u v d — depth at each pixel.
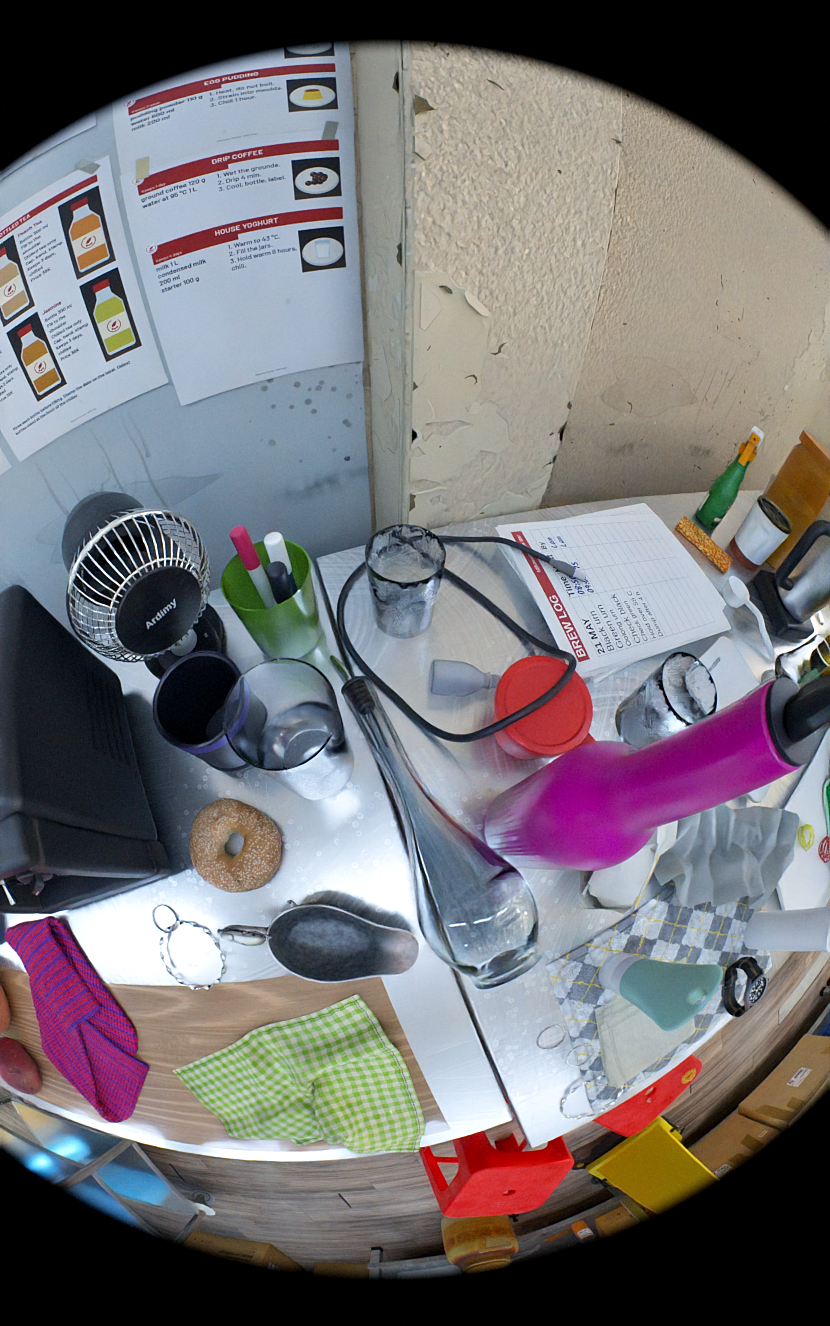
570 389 0.349
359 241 0.234
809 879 0.230
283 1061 0.211
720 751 0.089
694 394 0.485
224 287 0.239
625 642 0.383
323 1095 0.186
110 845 0.222
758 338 0.323
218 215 0.161
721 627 0.391
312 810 0.337
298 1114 0.171
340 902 0.298
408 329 0.262
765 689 0.076
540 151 0.085
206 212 0.153
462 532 0.490
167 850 0.314
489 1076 0.202
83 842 0.193
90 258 0.139
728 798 0.090
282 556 0.326
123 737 0.325
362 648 0.413
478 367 0.308
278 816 0.334
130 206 0.109
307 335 0.322
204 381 0.327
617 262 0.257
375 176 0.144
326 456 0.482
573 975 0.247
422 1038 0.230
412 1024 0.239
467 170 0.115
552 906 0.286
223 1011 0.238
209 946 0.271
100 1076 0.158
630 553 0.446
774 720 0.069
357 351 0.357
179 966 0.258
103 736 0.288
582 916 0.278
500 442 0.403
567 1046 0.209
